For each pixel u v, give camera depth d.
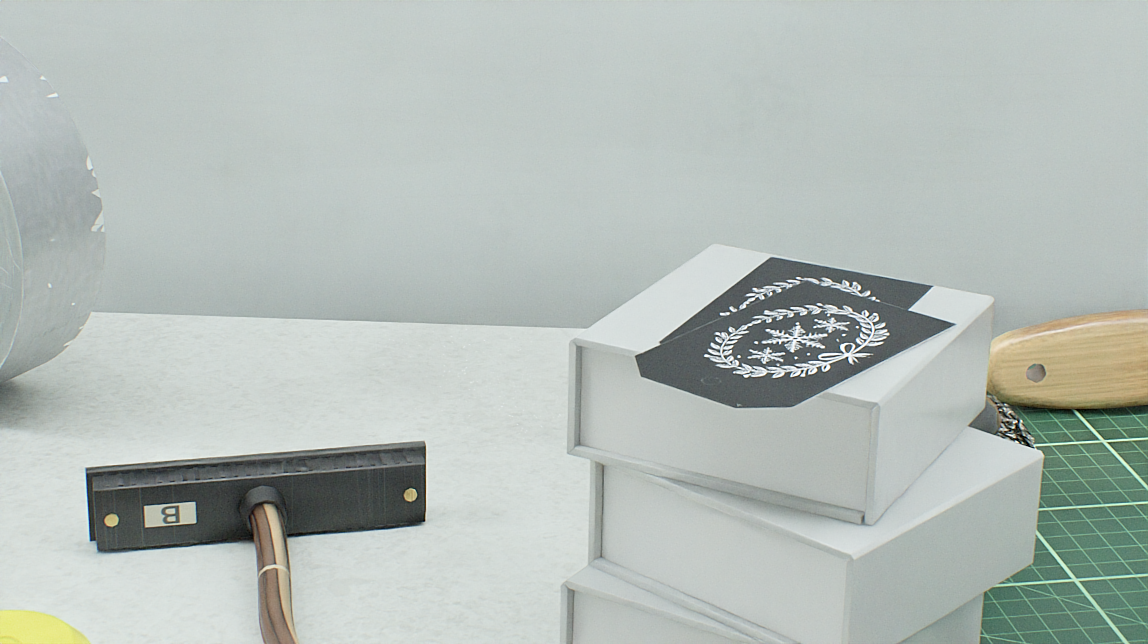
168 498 0.748
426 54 0.942
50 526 0.768
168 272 0.980
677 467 0.638
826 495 0.619
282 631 0.685
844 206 0.957
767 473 0.625
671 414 0.634
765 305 0.661
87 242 0.828
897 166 0.950
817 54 0.935
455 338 0.929
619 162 0.954
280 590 0.705
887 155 0.948
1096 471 0.815
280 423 0.849
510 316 0.981
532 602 0.726
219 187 0.966
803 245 0.964
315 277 0.978
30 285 0.807
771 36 0.933
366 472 0.761
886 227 0.959
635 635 0.652
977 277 0.965
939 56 0.933
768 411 0.619
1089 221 0.955
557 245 0.968
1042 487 0.802
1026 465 0.653
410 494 0.766
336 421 0.851
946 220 0.957
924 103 0.940
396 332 0.934
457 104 0.948
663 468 0.638
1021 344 0.852
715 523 0.631
